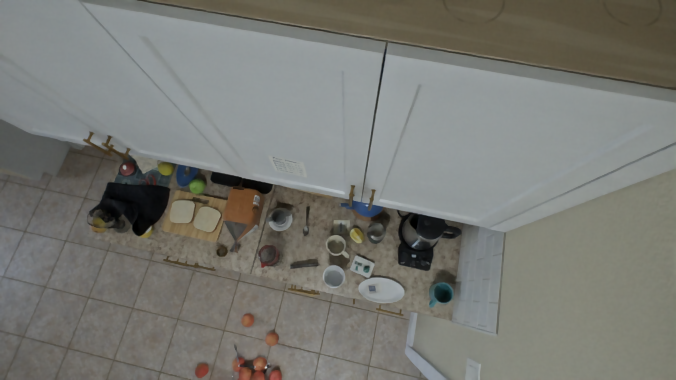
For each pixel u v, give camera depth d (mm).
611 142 529
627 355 563
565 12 449
